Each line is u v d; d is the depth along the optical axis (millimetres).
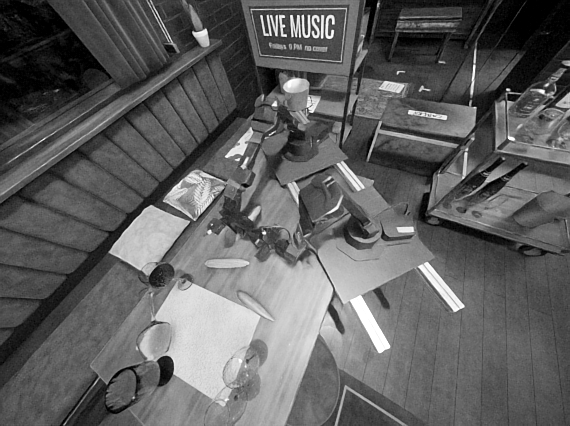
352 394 1077
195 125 1500
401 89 2513
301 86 1392
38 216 918
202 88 1466
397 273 651
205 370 611
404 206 1643
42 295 1031
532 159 827
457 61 2707
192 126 1480
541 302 1192
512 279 1273
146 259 1082
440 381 1065
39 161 860
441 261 1383
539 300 1198
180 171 1606
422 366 1106
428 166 1676
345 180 927
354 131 2211
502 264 1326
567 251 1124
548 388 1003
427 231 1508
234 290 731
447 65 2685
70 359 933
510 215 1307
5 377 1001
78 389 880
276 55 1495
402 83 2583
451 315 1213
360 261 686
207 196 1268
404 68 2780
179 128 1392
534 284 1244
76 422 954
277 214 884
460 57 2752
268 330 650
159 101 1214
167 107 1269
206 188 1279
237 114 2010
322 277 717
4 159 857
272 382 579
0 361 1027
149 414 575
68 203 997
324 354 836
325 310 661
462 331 1165
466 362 1092
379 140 1687
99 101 1048
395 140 1619
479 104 2192
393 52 3065
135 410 583
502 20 2845
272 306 687
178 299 736
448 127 1433
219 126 1813
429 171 1711
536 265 1298
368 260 685
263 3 1260
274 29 1354
